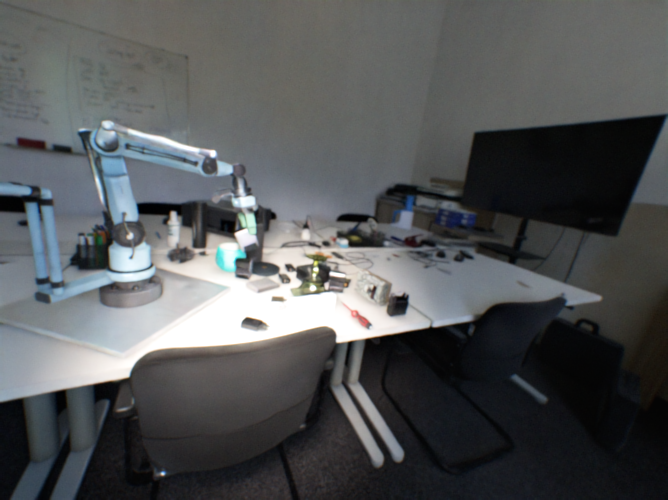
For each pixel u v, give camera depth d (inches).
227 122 117.15
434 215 115.25
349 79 130.98
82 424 42.58
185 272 45.52
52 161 100.54
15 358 24.78
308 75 123.75
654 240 73.75
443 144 138.22
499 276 64.60
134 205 32.11
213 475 44.03
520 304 41.30
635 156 65.33
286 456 47.13
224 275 46.36
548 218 81.60
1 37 88.48
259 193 130.55
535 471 51.91
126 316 31.01
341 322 36.87
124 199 31.07
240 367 24.18
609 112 82.61
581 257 86.21
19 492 38.73
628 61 79.81
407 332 58.35
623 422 56.68
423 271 61.00
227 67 111.62
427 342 54.22
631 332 76.14
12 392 22.11
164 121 108.31
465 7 128.06
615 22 82.66
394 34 132.90
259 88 117.99
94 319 29.87
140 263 33.11
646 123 63.71
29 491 38.90
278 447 48.42
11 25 88.52
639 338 74.87
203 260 51.51
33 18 89.63
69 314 30.24
